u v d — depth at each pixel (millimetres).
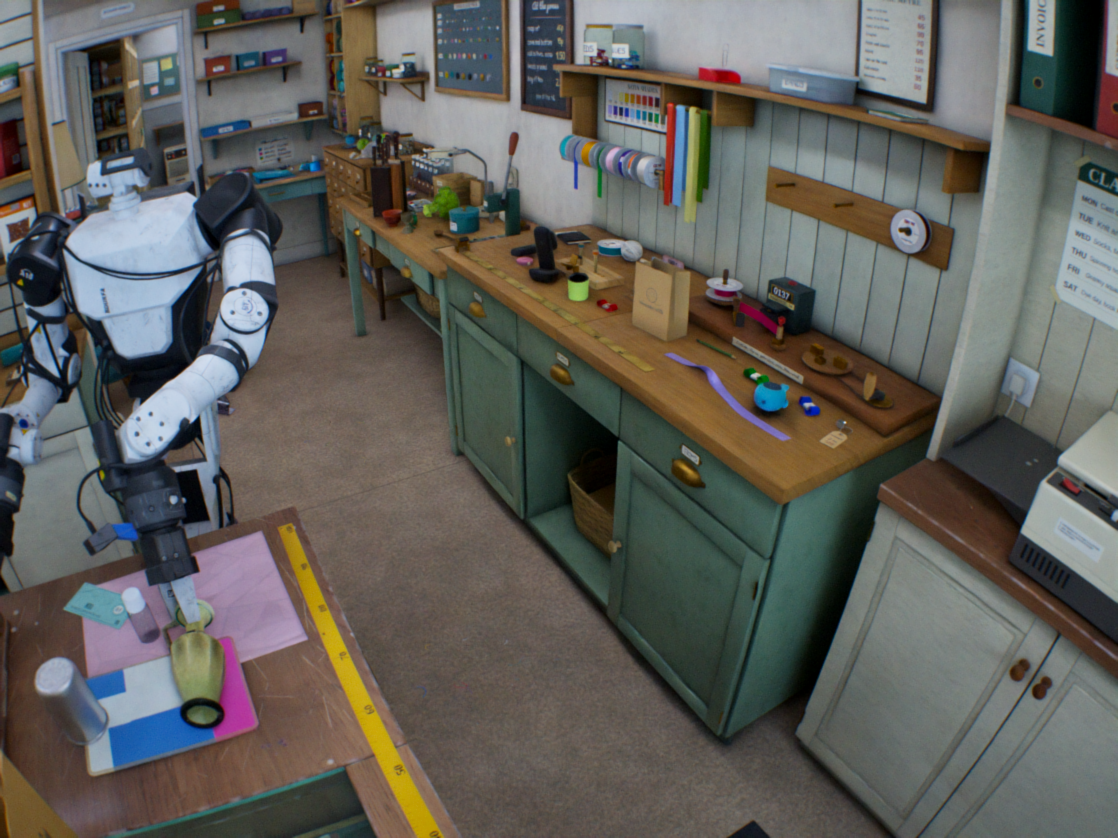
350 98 4367
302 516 2627
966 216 1327
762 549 1370
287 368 3690
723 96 1717
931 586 1204
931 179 1378
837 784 1623
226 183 1144
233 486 2784
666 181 1999
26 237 1038
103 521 2050
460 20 3126
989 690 1106
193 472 1372
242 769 734
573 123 2405
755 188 1888
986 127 1211
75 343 1274
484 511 2663
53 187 1811
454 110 3484
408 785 736
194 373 960
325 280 4858
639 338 1784
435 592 2299
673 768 1718
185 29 3969
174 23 3945
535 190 2995
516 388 2197
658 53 2058
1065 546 918
